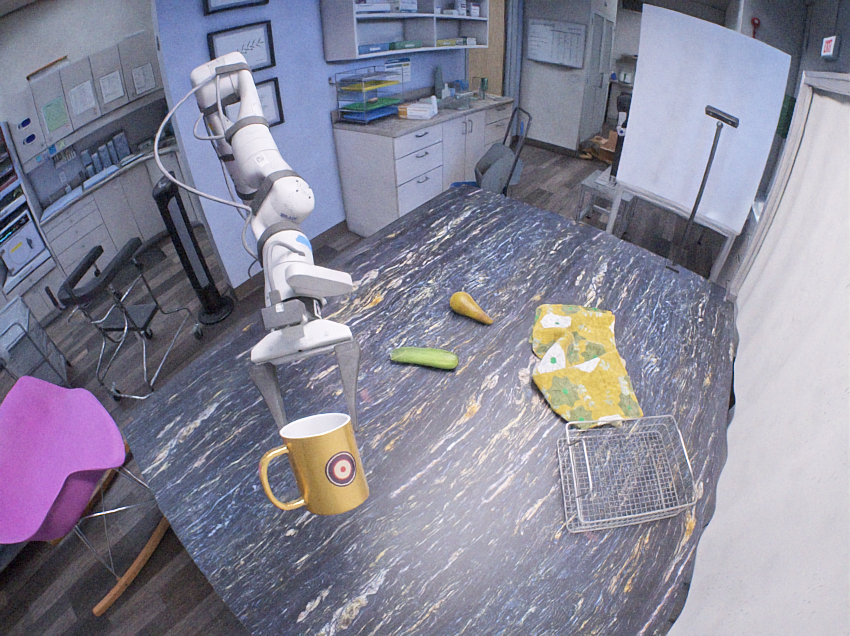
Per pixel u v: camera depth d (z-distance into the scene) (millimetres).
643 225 3046
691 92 1288
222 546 569
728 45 992
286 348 415
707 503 593
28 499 725
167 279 2580
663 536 563
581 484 677
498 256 1253
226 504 639
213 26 1301
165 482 654
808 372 438
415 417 814
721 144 1339
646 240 2852
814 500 261
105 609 760
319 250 2749
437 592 535
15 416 819
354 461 368
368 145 2250
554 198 3360
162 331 2139
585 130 4280
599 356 919
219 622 940
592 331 986
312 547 592
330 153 2449
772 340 658
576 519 622
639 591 488
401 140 2143
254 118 482
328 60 1978
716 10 3434
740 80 1064
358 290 1135
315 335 425
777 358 607
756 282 906
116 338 2087
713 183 1485
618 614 462
